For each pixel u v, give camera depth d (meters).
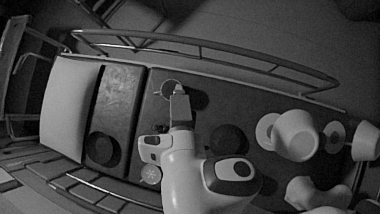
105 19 1.762
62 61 0.917
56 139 0.865
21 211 0.513
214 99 0.925
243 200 0.280
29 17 0.895
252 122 0.909
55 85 0.867
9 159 0.863
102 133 0.927
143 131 0.945
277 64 0.646
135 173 0.943
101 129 0.962
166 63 1.699
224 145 0.866
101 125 0.962
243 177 0.285
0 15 1.492
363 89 1.545
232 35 1.665
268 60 0.642
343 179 0.826
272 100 0.905
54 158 1.235
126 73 0.959
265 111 0.906
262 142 0.888
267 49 1.640
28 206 0.573
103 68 0.970
